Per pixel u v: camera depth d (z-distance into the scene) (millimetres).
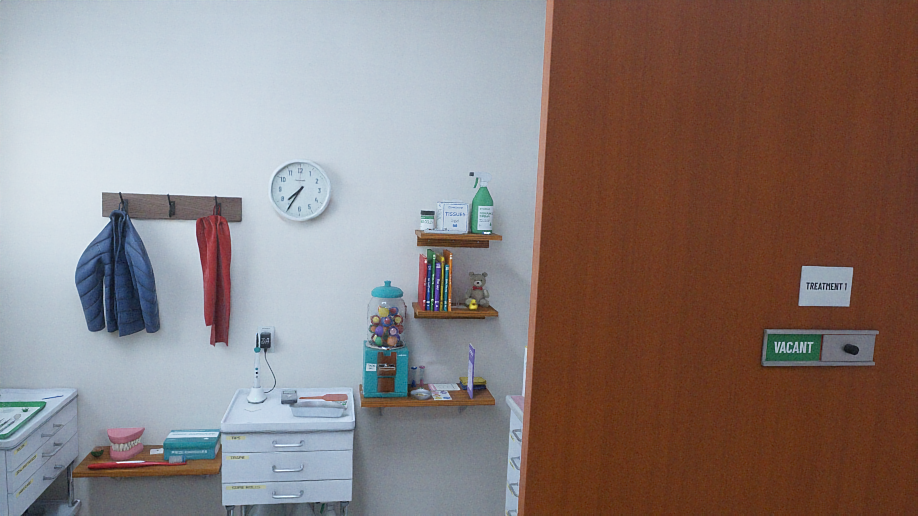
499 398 2976
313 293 2768
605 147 980
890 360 1098
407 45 2729
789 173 1031
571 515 1037
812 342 1066
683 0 974
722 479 1072
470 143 2824
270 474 2366
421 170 2797
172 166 2607
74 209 2555
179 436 2632
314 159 2709
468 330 2914
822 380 1081
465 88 2794
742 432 1068
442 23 2746
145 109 2565
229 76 2611
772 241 1039
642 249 1006
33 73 2474
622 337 1017
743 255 1034
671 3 971
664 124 990
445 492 2977
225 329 2679
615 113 976
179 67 2572
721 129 1005
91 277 2474
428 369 2899
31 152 2503
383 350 2663
